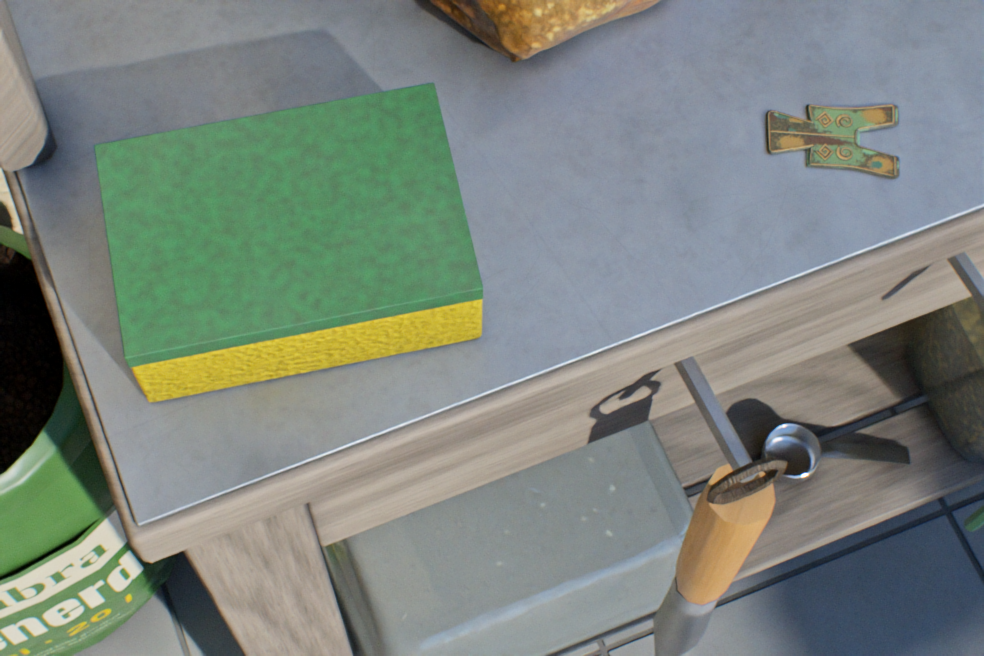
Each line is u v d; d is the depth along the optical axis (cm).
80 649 127.2
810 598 131.9
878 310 59.6
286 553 54.3
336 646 67.6
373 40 51.3
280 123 46.2
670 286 48.0
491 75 50.8
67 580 111.8
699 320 47.9
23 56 49.3
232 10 51.7
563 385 47.4
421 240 44.8
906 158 49.7
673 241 48.6
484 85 50.6
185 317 43.9
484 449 56.1
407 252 44.6
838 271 48.6
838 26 51.5
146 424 46.3
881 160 49.6
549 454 59.4
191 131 46.1
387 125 46.2
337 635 66.1
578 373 47.4
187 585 132.1
